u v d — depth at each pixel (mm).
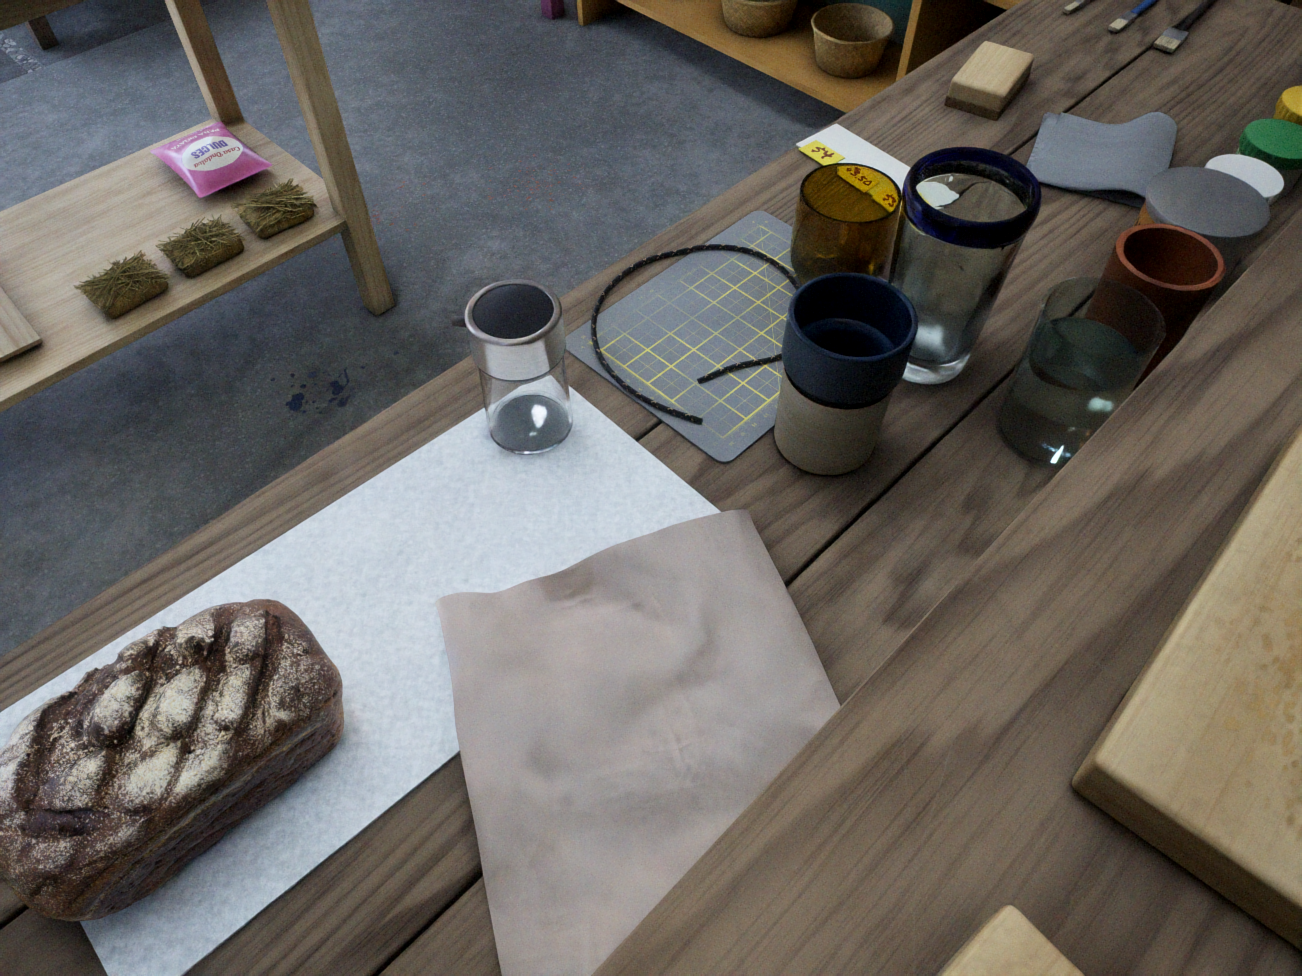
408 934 482
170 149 1915
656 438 682
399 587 603
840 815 199
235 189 1910
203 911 485
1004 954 168
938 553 621
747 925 186
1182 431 263
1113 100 951
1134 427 264
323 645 578
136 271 1690
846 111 2304
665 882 485
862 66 2334
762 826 197
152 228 1835
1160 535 242
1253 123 848
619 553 588
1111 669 219
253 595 599
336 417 1870
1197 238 660
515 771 513
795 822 198
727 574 585
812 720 535
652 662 554
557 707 534
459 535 627
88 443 1830
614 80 2627
